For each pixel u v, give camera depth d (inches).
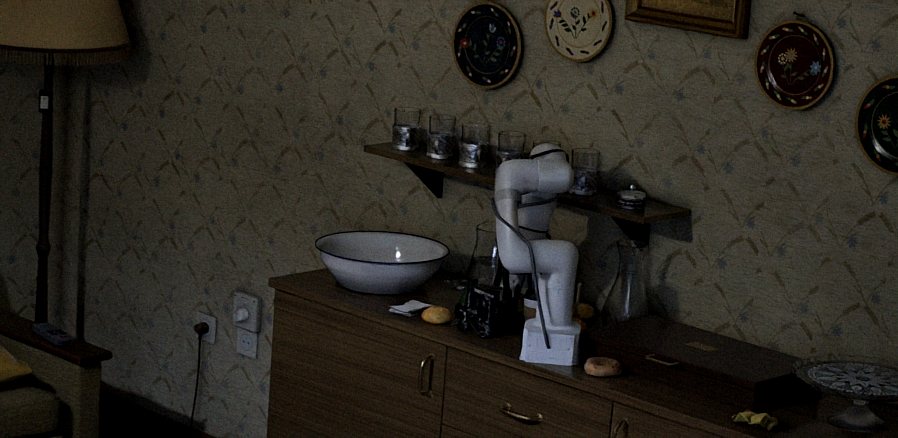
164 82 259.53
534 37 218.81
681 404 190.49
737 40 201.86
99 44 248.84
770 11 198.95
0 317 245.51
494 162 223.43
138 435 270.46
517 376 201.36
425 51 229.43
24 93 268.26
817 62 195.63
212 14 252.05
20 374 230.43
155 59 260.14
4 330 241.75
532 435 200.99
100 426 275.13
